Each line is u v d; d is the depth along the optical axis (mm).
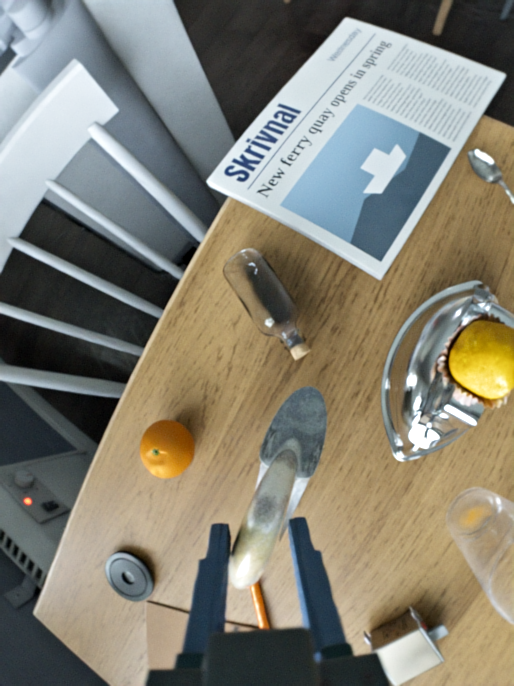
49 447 981
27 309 1293
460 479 263
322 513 285
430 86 284
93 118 316
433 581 258
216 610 128
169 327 329
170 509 314
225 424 310
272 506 178
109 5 316
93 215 400
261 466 241
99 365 1187
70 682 396
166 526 313
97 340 497
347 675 84
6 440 867
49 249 1295
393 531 271
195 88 496
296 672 71
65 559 336
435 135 280
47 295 1273
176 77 453
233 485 303
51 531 562
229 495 303
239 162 318
